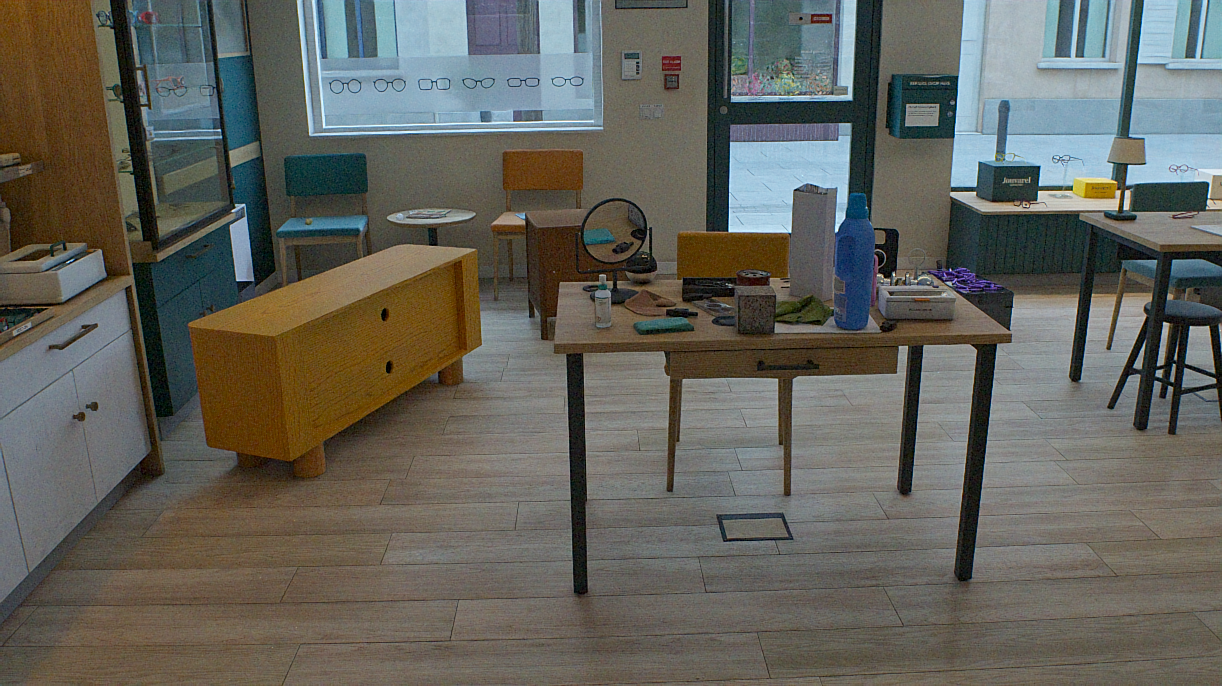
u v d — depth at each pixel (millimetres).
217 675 2492
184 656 2569
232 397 3451
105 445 3251
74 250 3223
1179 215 4201
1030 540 3090
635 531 3197
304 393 3476
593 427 4029
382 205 6295
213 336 3403
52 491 2911
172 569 2993
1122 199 4113
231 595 2853
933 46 6105
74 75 3209
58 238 3366
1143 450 3719
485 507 3371
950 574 2911
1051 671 2457
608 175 6283
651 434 3952
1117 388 4088
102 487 3222
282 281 5797
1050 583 2849
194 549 3111
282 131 6139
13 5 3136
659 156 6258
